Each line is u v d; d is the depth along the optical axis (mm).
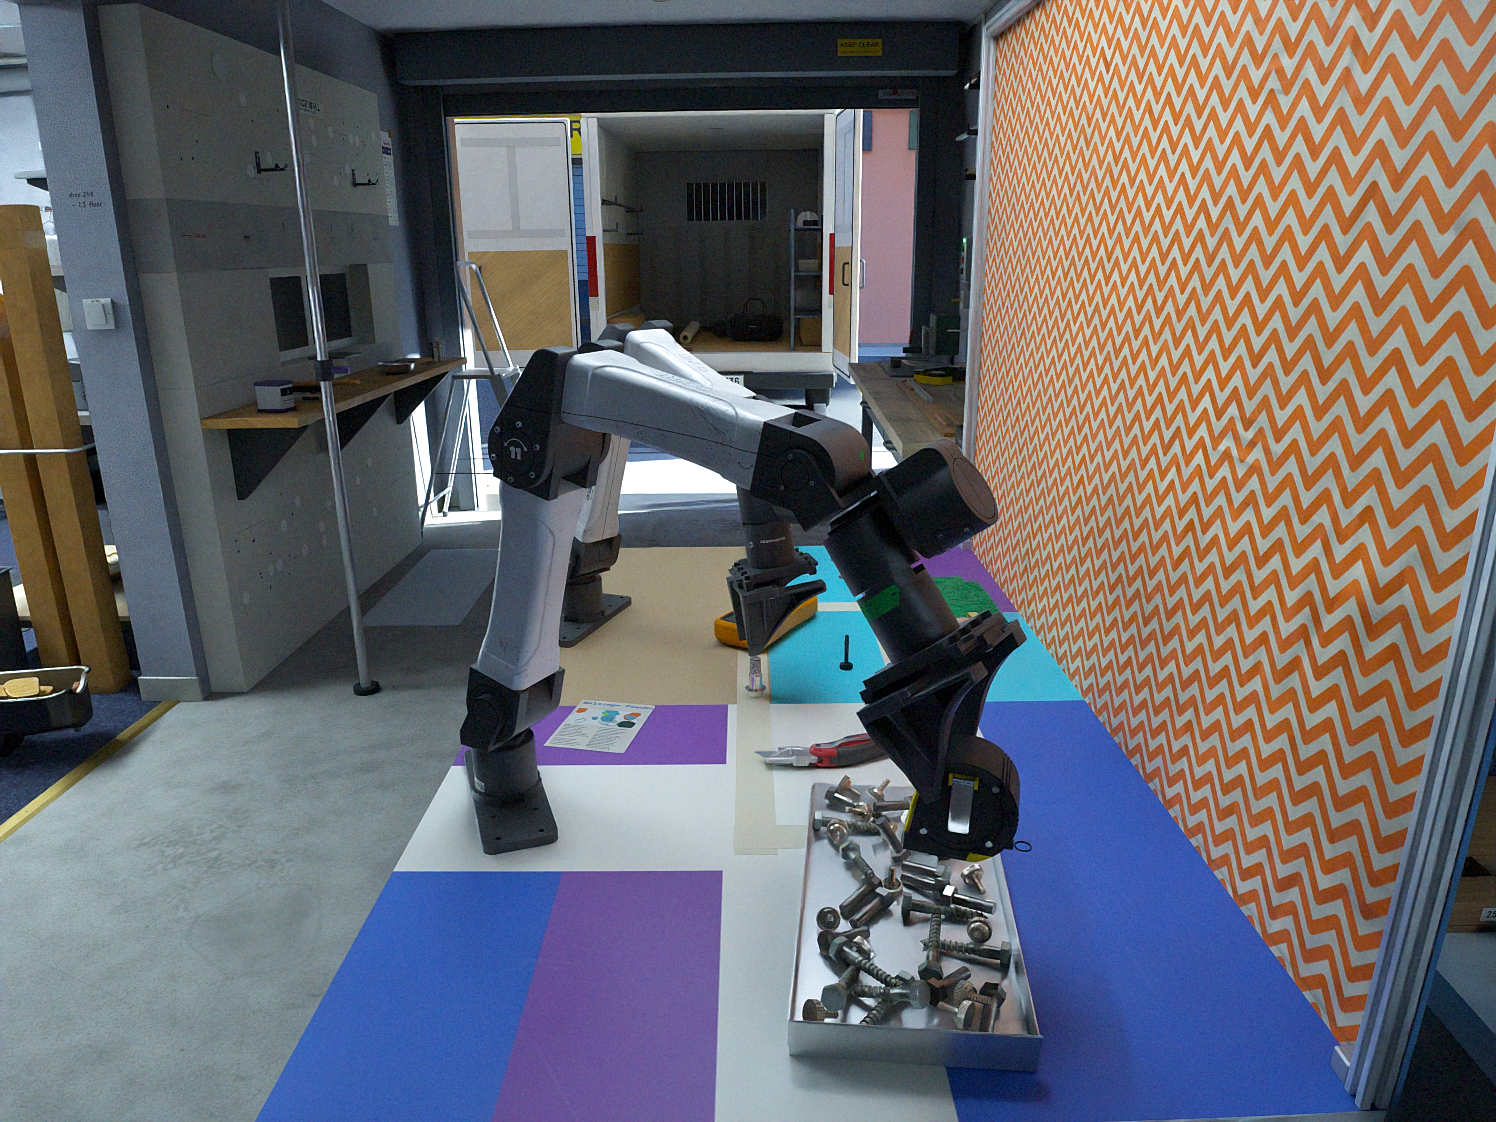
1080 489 1224
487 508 5424
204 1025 1777
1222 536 855
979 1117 627
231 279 3068
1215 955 769
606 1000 733
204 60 2889
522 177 7234
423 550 4679
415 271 5027
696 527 5018
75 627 3085
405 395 4429
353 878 2214
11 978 1886
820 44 4501
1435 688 583
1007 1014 712
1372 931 642
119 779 2634
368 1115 631
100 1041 1734
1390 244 618
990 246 1653
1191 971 752
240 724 2950
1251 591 805
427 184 4986
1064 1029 699
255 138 3198
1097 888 855
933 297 5092
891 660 728
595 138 7263
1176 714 951
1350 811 669
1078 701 1212
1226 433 845
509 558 887
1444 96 563
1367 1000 616
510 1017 716
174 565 2979
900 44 4492
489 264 7396
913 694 696
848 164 6595
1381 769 635
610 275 8285
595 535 1396
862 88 4742
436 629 3693
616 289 8608
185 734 2888
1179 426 938
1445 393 571
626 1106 639
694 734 1141
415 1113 633
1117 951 777
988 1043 657
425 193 5000
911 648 708
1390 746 626
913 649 708
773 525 1159
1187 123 905
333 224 3796
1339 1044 676
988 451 1689
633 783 1036
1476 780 548
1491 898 690
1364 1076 617
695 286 10123
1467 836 559
